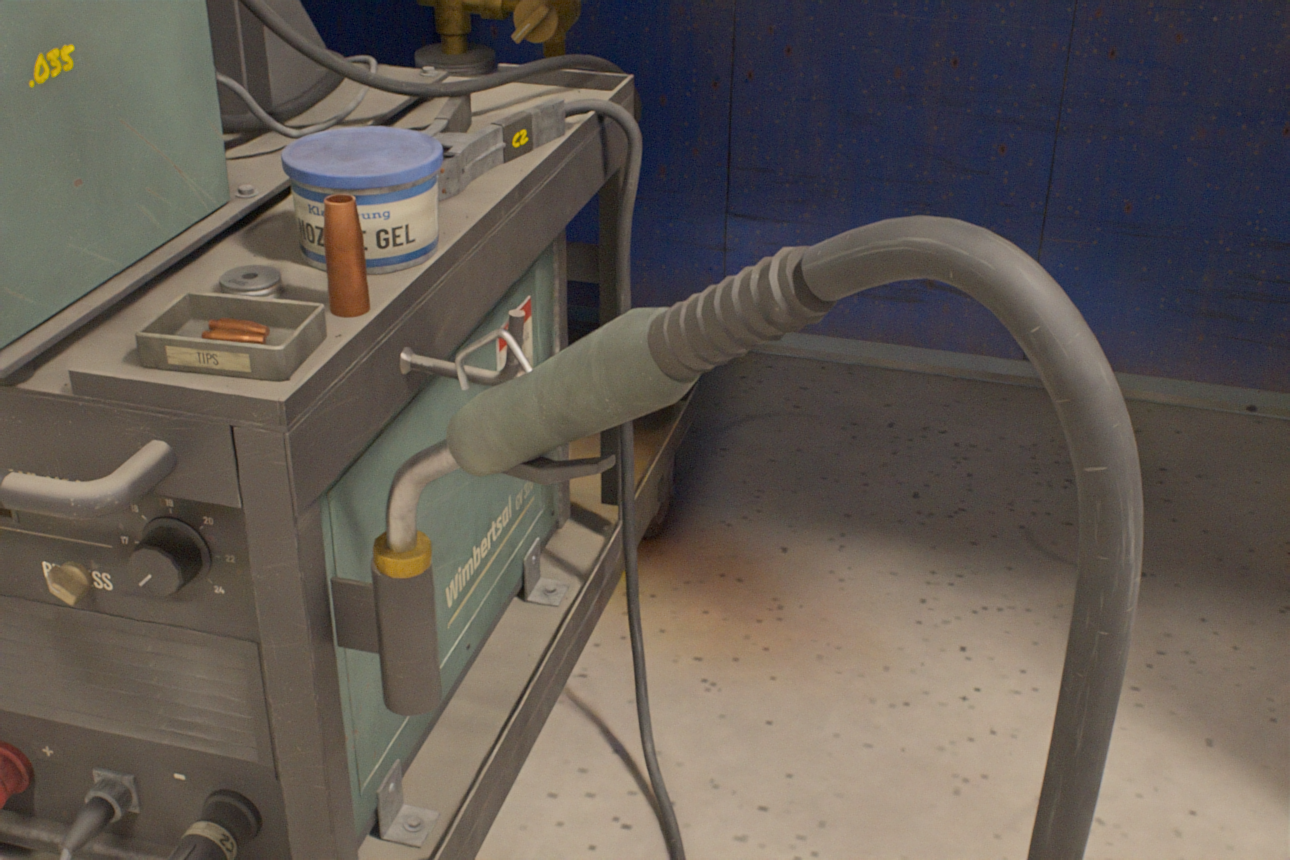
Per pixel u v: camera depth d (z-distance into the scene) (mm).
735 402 2184
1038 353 491
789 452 2054
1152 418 2154
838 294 542
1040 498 1953
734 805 1439
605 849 1385
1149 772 1487
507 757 1255
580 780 1467
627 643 1665
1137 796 1456
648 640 1670
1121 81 2026
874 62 2103
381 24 2088
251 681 1008
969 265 494
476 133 1138
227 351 827
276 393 819
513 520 1393
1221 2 1946
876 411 2164
